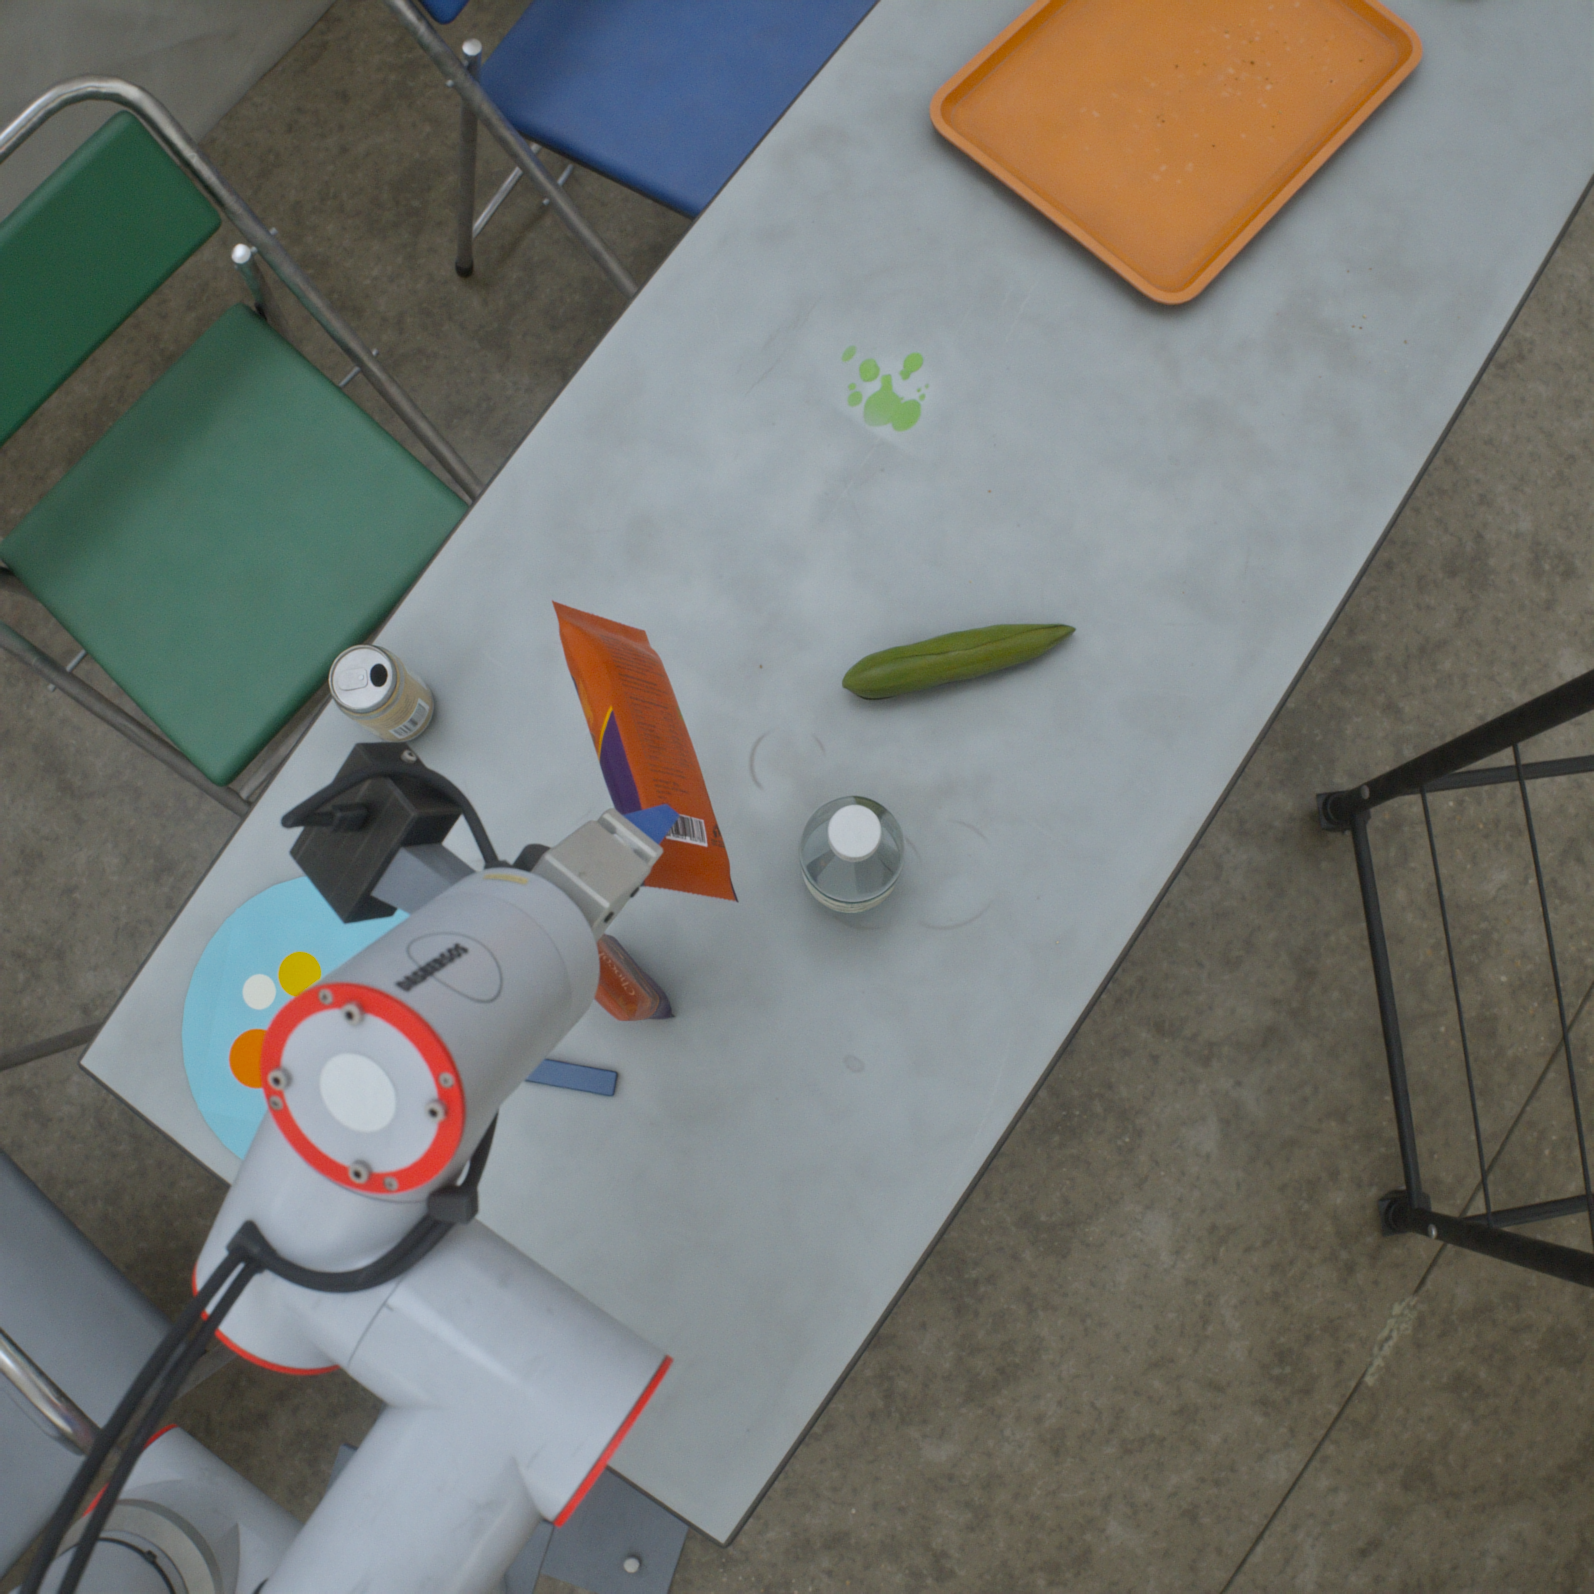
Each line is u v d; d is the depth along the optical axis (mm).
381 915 631
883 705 1070
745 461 1099
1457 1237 1430
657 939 1043
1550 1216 1485
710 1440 989
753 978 1039
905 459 1100
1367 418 1109
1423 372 1116
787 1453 989
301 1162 512
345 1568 505
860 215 1133
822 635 1078
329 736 1065
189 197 1193
